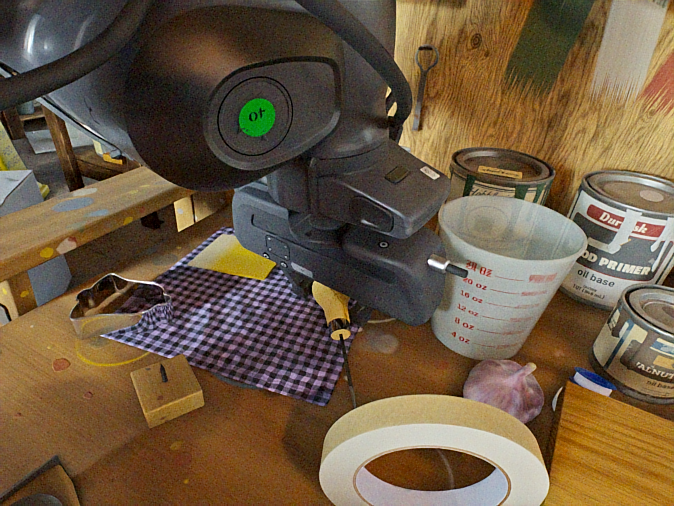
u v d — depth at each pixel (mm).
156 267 478
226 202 615
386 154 296
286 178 285
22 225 432
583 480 235
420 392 350
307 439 309
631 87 456
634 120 470
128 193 495
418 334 408
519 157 504
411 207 269
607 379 367
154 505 266
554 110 501
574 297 466
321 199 284
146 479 279
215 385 345
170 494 272
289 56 183
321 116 217
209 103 175
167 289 442
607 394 342
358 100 250
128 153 204
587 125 492
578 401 281
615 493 230
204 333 390
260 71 181
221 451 298
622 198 429
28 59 228
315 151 265
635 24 430
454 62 526
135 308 414
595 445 254
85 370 351
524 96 508
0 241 400
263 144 202
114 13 183
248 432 311
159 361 363
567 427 264
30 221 440
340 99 220
